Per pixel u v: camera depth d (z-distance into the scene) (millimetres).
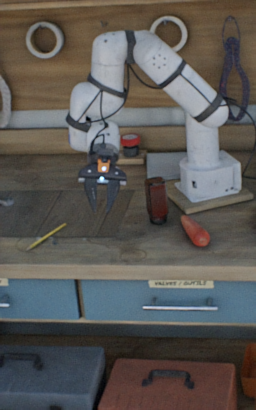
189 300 2120
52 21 2562
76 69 2612
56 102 2667
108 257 2113
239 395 2637
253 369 2739
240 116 2550
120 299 2151
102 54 2139
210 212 2284
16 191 2504
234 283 2080
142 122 2668
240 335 2931
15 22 2582
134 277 2083
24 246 2201
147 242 2165
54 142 2723
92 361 2506
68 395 2380
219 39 2504
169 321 2155
